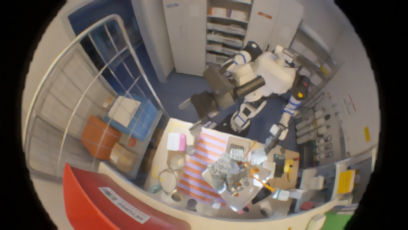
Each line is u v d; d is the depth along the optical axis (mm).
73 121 504
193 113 1890
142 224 99
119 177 215
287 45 892
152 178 676
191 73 2163
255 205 566
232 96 298
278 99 2055
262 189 614
